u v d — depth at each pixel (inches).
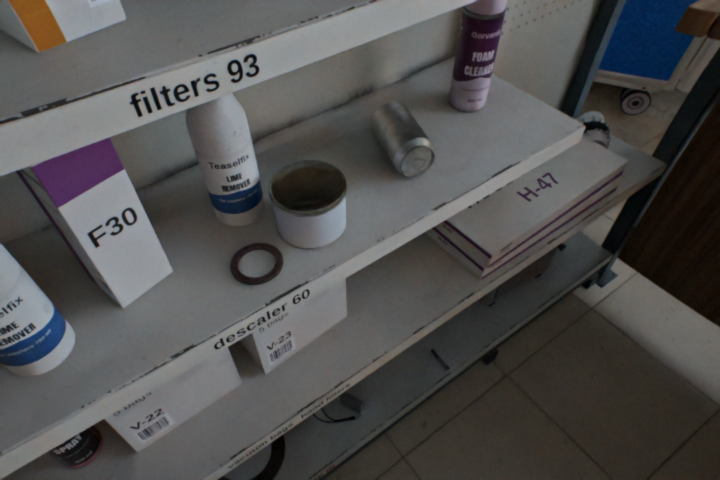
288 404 34.30
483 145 31.51
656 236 56.52
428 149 28.36
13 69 13.87
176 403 31.72
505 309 55.91
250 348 35.10
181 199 28.81
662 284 58.75
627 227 58.41
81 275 25.19
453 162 30.48
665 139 50.14
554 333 60.90
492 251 38.49
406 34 34.82
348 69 33.60
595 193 45.10
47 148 13.17
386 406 48.67
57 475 31.66
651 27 80.47
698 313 56.75
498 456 51.37
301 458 45.61
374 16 16.86
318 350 37.03
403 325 38.31
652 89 86.45
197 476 31.33
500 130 32.51
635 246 59.42
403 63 36.37
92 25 15.17
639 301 63.73
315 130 33.06
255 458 45.72
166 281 24.81
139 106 13.93
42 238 26.97
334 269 25.17
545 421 53.68
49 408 20.54
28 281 19.46
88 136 13.60
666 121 89.14
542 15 42.88
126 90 13.45
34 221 27.10
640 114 90.82
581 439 52.32
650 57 83.31
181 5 16.53
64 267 25.57
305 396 34.66
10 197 25.58
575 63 51.27
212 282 24.69
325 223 24.83
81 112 13.11
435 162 30.53
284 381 35.45
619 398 55.21
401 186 29.15
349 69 33.65
